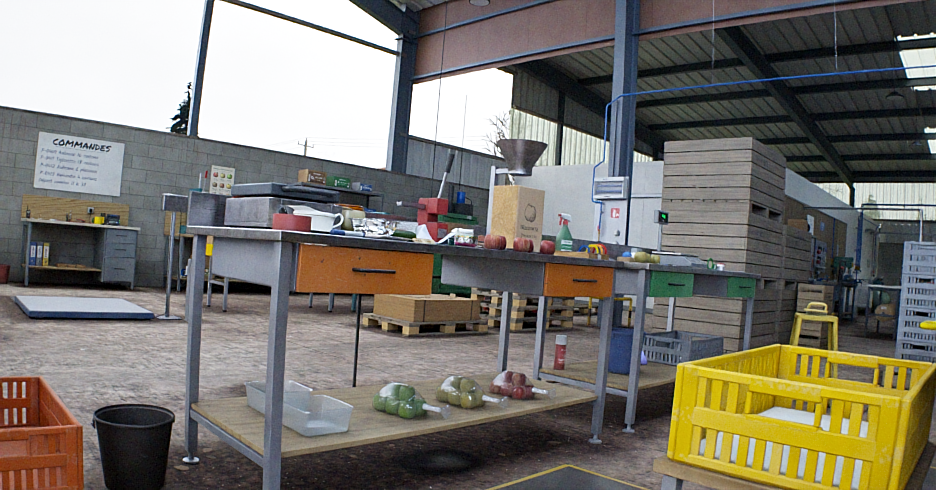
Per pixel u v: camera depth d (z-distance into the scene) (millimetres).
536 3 10610
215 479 2121
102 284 8804
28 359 3512
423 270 2138
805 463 1010
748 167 6026
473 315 7177
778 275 6803
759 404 1432
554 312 11010
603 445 2987
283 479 2211
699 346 4154
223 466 2262
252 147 10451
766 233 6425
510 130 15528
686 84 16360
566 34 10230
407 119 13004
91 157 8570
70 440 1424
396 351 5436
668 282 3406
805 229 11444
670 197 6640
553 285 2656
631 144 9237
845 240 15801
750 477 984
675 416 1094
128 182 9012
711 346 4317
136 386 3271
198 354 2259
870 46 11842
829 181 21460
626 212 8808
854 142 17991
